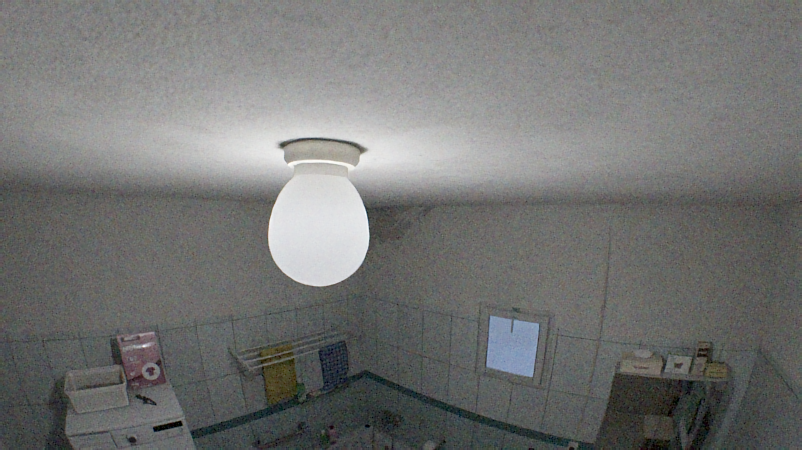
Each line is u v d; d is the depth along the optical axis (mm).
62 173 458
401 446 2262
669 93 194
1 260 540
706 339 1098
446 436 2075
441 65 205
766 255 916
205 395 1467
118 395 803
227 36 146
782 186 453
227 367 1625
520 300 1792
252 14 129
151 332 1127
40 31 62
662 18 110
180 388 1343
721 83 151
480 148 456
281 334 1979
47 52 83
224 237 1677
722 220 1092
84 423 560
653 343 1287
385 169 665
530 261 1764
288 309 2039
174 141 360
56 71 107
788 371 549
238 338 1714
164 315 1339
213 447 1419
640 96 213
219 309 1628
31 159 284
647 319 1324
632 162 467
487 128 354
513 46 171
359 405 2551
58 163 360
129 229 1200
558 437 1551
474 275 1992
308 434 2070
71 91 144
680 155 376
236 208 1741
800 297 598
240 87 223
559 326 1633
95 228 1035
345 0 129
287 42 165
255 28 143
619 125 295
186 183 835
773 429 485
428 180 833
